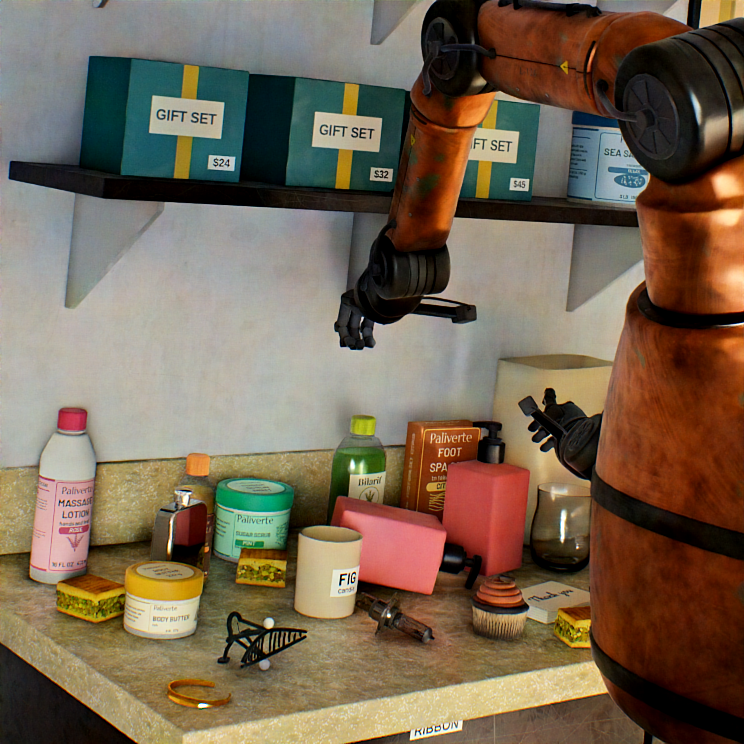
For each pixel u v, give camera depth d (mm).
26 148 1915
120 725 1515
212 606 1796
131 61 1800
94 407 1996
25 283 1928
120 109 1812
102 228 1896
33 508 1936
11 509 1919
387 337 2266
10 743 1712
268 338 2144
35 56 1914
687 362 1259
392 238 1705
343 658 1665
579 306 2449
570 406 1973
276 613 1793
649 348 1288
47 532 1819
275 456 2144
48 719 1649
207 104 1859
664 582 1270
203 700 1491
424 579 1916
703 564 1242
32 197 1925
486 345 2379
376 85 2221
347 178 1988
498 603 1775
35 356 1943
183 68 1838
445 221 1675
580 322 2493
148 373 2038
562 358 2356
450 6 1511
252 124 1998
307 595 1793
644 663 1292
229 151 1880
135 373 2027
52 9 1922
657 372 1283
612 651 1334
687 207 1252
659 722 1290
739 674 1223
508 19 1457
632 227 2373
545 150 2422
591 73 1344
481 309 2368
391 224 1693
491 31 1474
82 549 1835
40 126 1924
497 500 2021
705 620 1240
